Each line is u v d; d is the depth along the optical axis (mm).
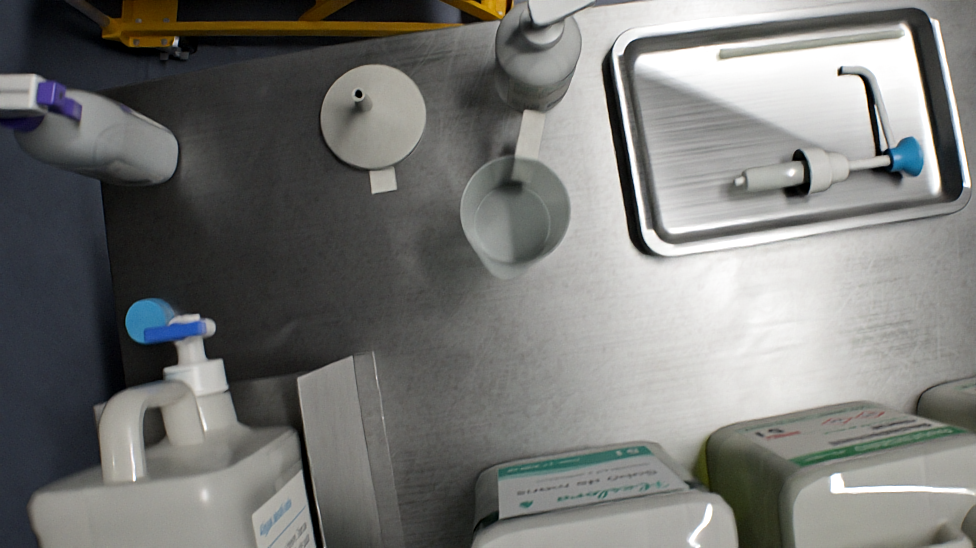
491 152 770
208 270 765
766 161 768
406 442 760
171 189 768
